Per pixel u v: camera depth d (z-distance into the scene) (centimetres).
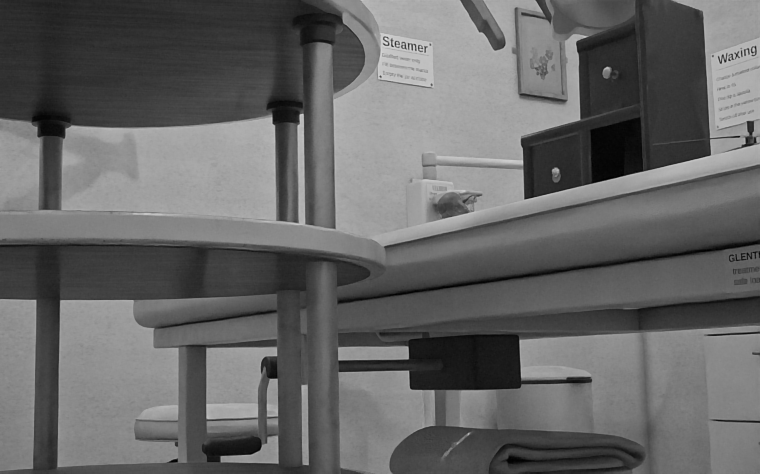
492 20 126.1
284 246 82.6
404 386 305.8
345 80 113.9
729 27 335.7
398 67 318.9
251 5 90.1
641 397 357.0
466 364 153.1
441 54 328.9
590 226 91.9
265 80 113.2
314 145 91.9
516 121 342.3
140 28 95.4
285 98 120.7
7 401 245.7
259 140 290.3
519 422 295.0
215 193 281.1
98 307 260.1
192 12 91.5
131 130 270.6
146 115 127.0
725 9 337.4
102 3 88.8
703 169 81.9
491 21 126.0
